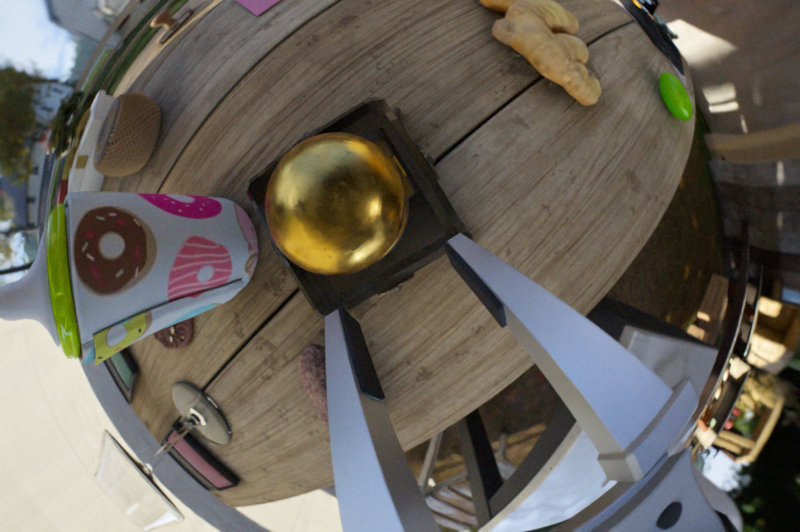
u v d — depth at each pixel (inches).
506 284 2.60
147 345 7.72
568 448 6.46
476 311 6.82
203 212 4.78
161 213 3.57
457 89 6.10
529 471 7.79
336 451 2.08
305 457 7.85
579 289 6.61
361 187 3.03
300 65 6.14
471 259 3.06
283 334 7.16
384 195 3.14
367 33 5.93
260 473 8.24
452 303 6.82
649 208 6.14
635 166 6.00
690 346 5.69
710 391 11.44
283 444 7.81
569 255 6.50
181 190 6.77
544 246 6.51
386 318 6.94
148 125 5.48
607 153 6.03
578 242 6.44
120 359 7.44
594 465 6.51
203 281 4.61
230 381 7.54
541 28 4.39
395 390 7.23
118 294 2.35
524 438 40.22
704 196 31.31
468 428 15.23
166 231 3.57
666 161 5.82
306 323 7.07
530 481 7.40
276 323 7.12
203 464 7.91
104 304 2.02
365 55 6.05
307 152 3.05
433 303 6.84
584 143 6.05
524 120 6.09
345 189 3.00
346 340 3.10
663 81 4.32
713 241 32.21
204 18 5.72
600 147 6.03
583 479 6.64
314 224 3.06
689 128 5.29
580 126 5.99
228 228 5.45
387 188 3.16
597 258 6.47
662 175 5.92
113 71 27.02
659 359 5.81
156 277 3.26
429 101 6.18
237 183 6.67
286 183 3.06
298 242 3.18
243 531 13.19
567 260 6.53
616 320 6.82
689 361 5.78
